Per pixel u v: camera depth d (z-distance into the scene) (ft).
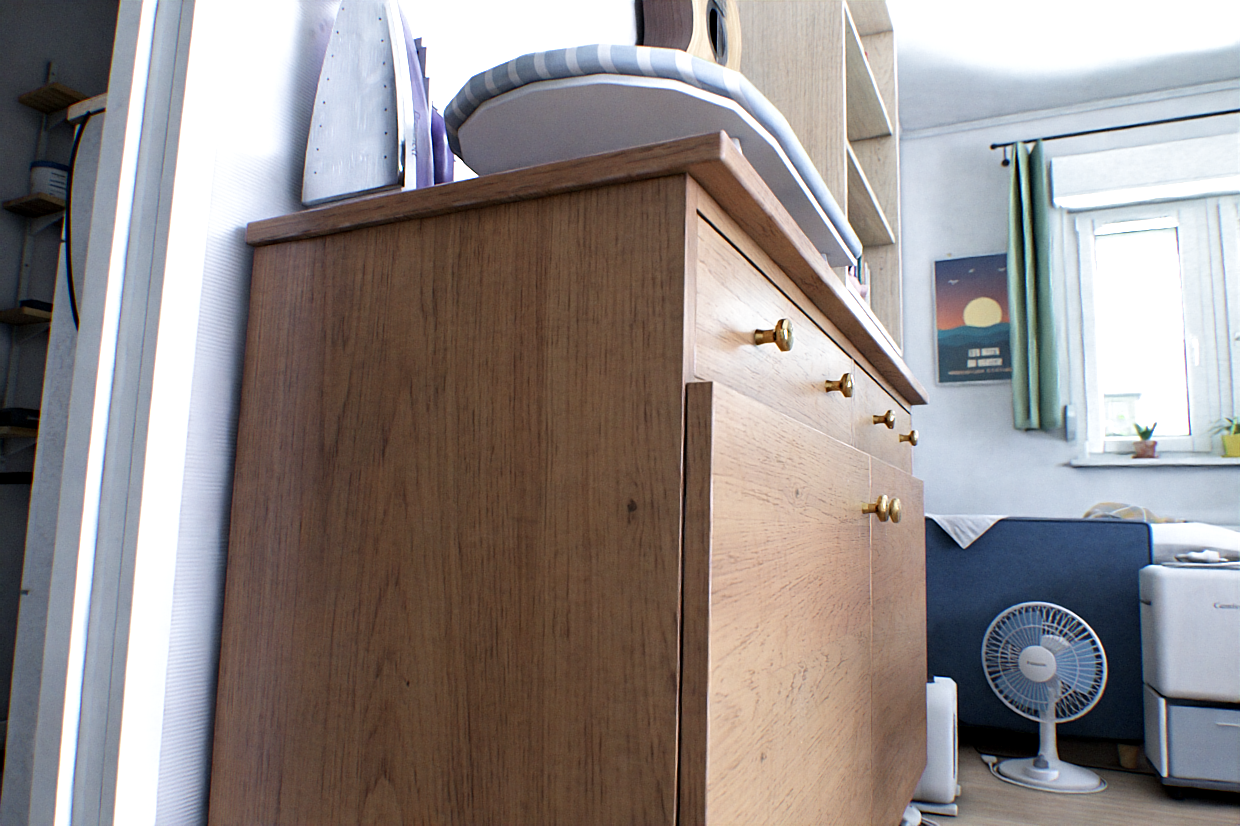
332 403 2.121
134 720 1.991
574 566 1.756
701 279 1.813
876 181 7.734
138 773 1.994
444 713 1.853
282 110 2.489
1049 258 12.528
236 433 2.312
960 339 13.760
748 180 1.836
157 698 2.047
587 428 1.785
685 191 1.754
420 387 2.001
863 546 3.067
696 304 1.783
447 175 2.738
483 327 1.941
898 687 3.731
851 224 7.128
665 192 1.775
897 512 3.279
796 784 2.146
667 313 1.736
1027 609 6.873
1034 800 5.681
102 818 1.955
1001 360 13.440
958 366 13.721
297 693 2.051
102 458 2.111
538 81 2.045
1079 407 13.188
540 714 1.747
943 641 7.128
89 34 6.812
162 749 2.077
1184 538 6.910
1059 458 12.908
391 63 2.368
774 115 2.230
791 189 2.602
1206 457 12.341
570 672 1.729
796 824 2.136
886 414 3.663
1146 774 6.319
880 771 3.263
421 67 2.607
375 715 1.936
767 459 1.998
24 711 2.699
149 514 2.048
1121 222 13.174
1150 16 10.993
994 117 13.875
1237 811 5.473
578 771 1.692
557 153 2.394
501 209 1.962
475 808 1.787
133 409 2.094
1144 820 5.292
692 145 1.724
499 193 1.930
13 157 6.264
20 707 2.712
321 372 2.153
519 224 1.934
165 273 2.109
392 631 1.945
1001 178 13.814
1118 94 13.013
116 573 2.042
